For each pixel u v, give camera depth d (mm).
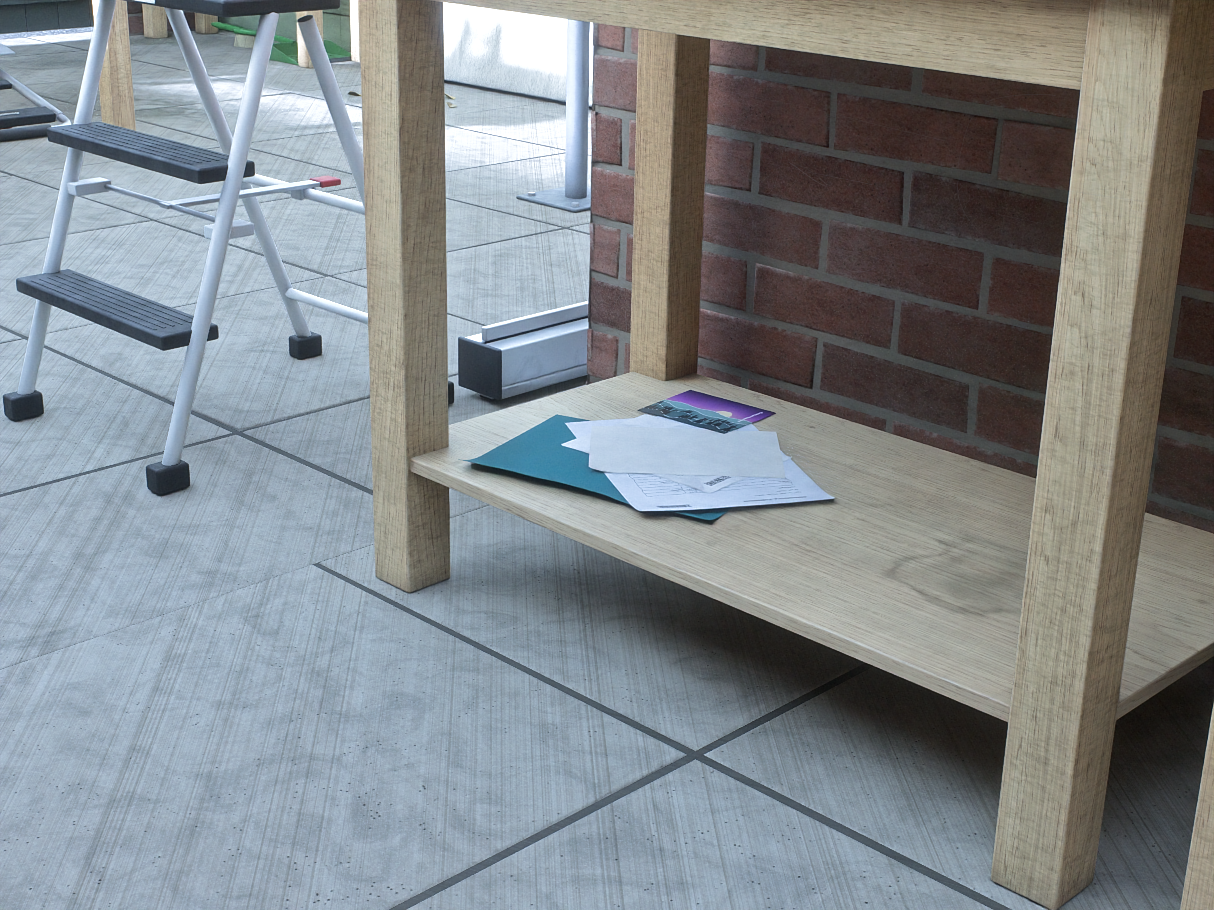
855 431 1988
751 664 1790
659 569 1637
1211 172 1710
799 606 1547
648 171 2081
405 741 1629
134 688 1715
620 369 2381
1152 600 1574
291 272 3243
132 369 2668
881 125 1976
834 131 2028
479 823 1501
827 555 1655
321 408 2520
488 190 3959
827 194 2055
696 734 1652
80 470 2269
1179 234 1237
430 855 1454
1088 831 1398
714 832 1495
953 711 1706
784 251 2123
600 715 1684
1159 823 1522
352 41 5858
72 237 3464
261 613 1879
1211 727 1251
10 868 1423
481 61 5333
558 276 3251
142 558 2011
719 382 2147
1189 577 1623
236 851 1453
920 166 1955
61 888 1398
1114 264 1219
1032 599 1336
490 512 2159
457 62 5407
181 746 1612
